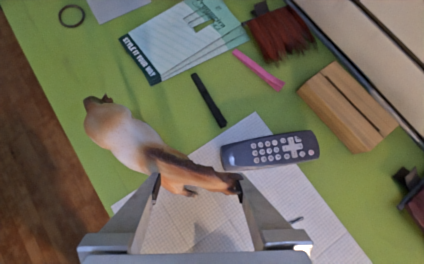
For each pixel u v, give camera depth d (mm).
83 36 376
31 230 1114
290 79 363
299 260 97
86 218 1137
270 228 124
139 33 374
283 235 115
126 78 356
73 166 1207
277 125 341
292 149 307
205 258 97
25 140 1239
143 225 137
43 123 1268
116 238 111
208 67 365
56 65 359
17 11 387
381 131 304
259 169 321
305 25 377
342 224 304
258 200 152
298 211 307
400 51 289
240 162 302
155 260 96
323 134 339
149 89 352
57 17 385
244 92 354
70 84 351
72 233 1116
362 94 319
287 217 304
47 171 1196
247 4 402
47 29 378
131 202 147
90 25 382
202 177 168
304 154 306
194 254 99
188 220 300
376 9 285
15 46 1401
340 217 307
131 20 387
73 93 347
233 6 400
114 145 203
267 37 362
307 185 317
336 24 345
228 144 311
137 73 359
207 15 392
